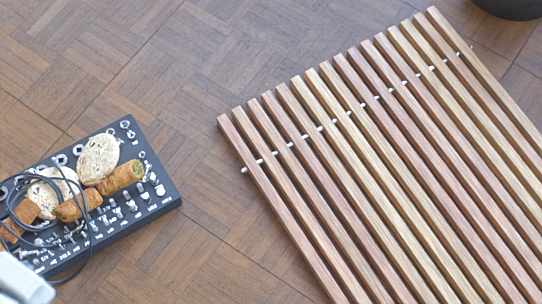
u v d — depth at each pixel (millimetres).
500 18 1565
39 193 1348
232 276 1336
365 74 1480
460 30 1553
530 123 1431
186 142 1449
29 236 1333
